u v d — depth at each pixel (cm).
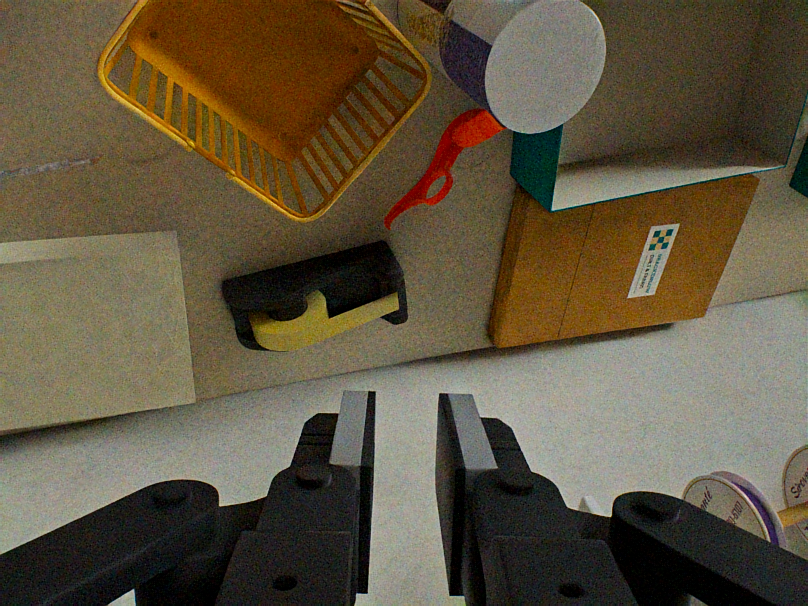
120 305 52.2
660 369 71.0
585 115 58.7
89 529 8.1
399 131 54.2
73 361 53.7
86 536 8.0
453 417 12.2
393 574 50.5
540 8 35.4
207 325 59.3
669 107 61.0
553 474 58.9
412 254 61.7
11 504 54.0
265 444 60.3
